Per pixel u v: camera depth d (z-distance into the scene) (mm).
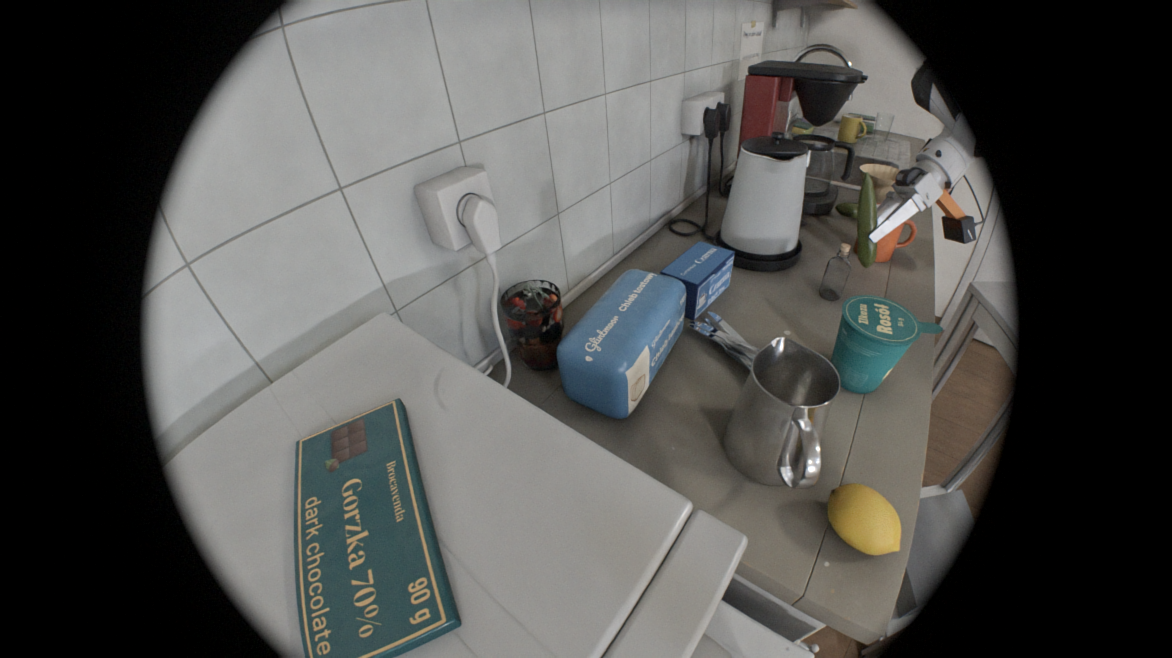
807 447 323
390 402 254
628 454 465
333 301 381
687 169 937
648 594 166
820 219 885
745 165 668
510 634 156
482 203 404
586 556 180
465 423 249
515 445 233
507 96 462
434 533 190
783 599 349
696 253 670
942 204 605
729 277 692
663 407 513
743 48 970
